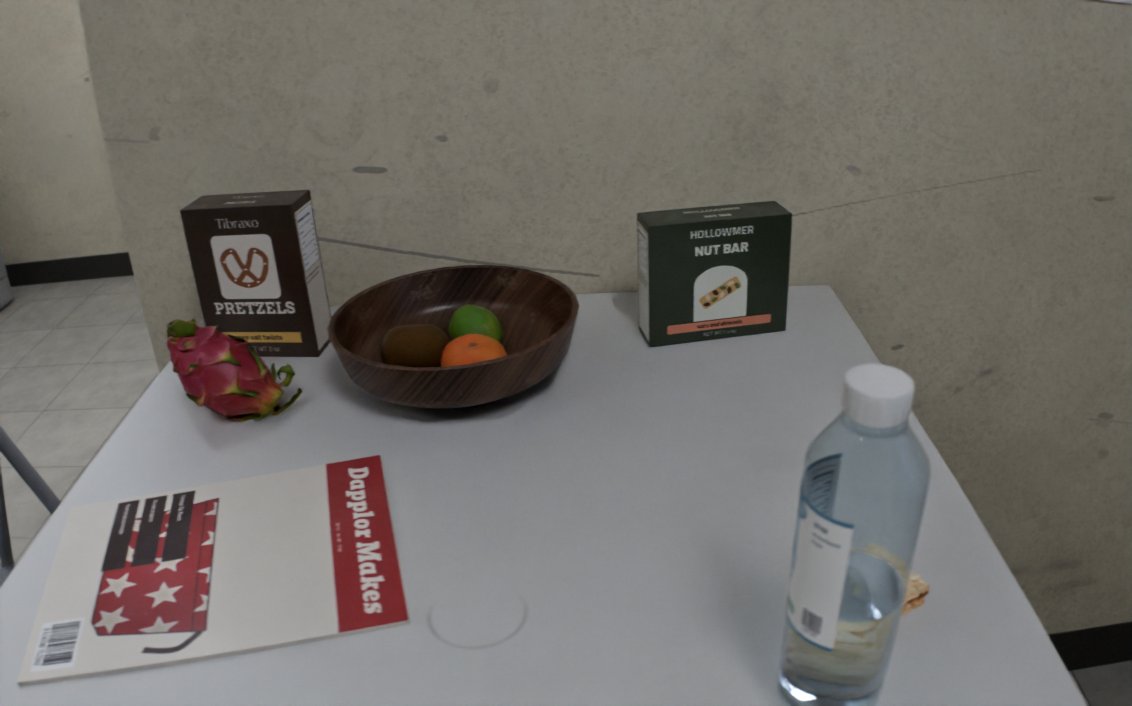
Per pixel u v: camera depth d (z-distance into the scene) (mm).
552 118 958
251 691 524
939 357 1094
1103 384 1113
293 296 904
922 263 1034
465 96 946
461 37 915
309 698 519
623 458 739
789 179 988
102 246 3327
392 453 763
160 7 890
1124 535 1240
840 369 854
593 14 904
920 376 1107
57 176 3184
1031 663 502
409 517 681
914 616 552
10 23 2889
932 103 942
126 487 730
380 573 617
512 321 933
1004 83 927
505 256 1034
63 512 698
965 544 610
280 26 906
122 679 530
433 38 915
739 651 539
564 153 976
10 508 1974
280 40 913
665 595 590
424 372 745
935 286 1048
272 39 912
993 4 885
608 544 641
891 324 1073
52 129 3094
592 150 974
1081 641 1345
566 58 926
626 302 1019
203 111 948
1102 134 950
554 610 583
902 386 397
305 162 979
